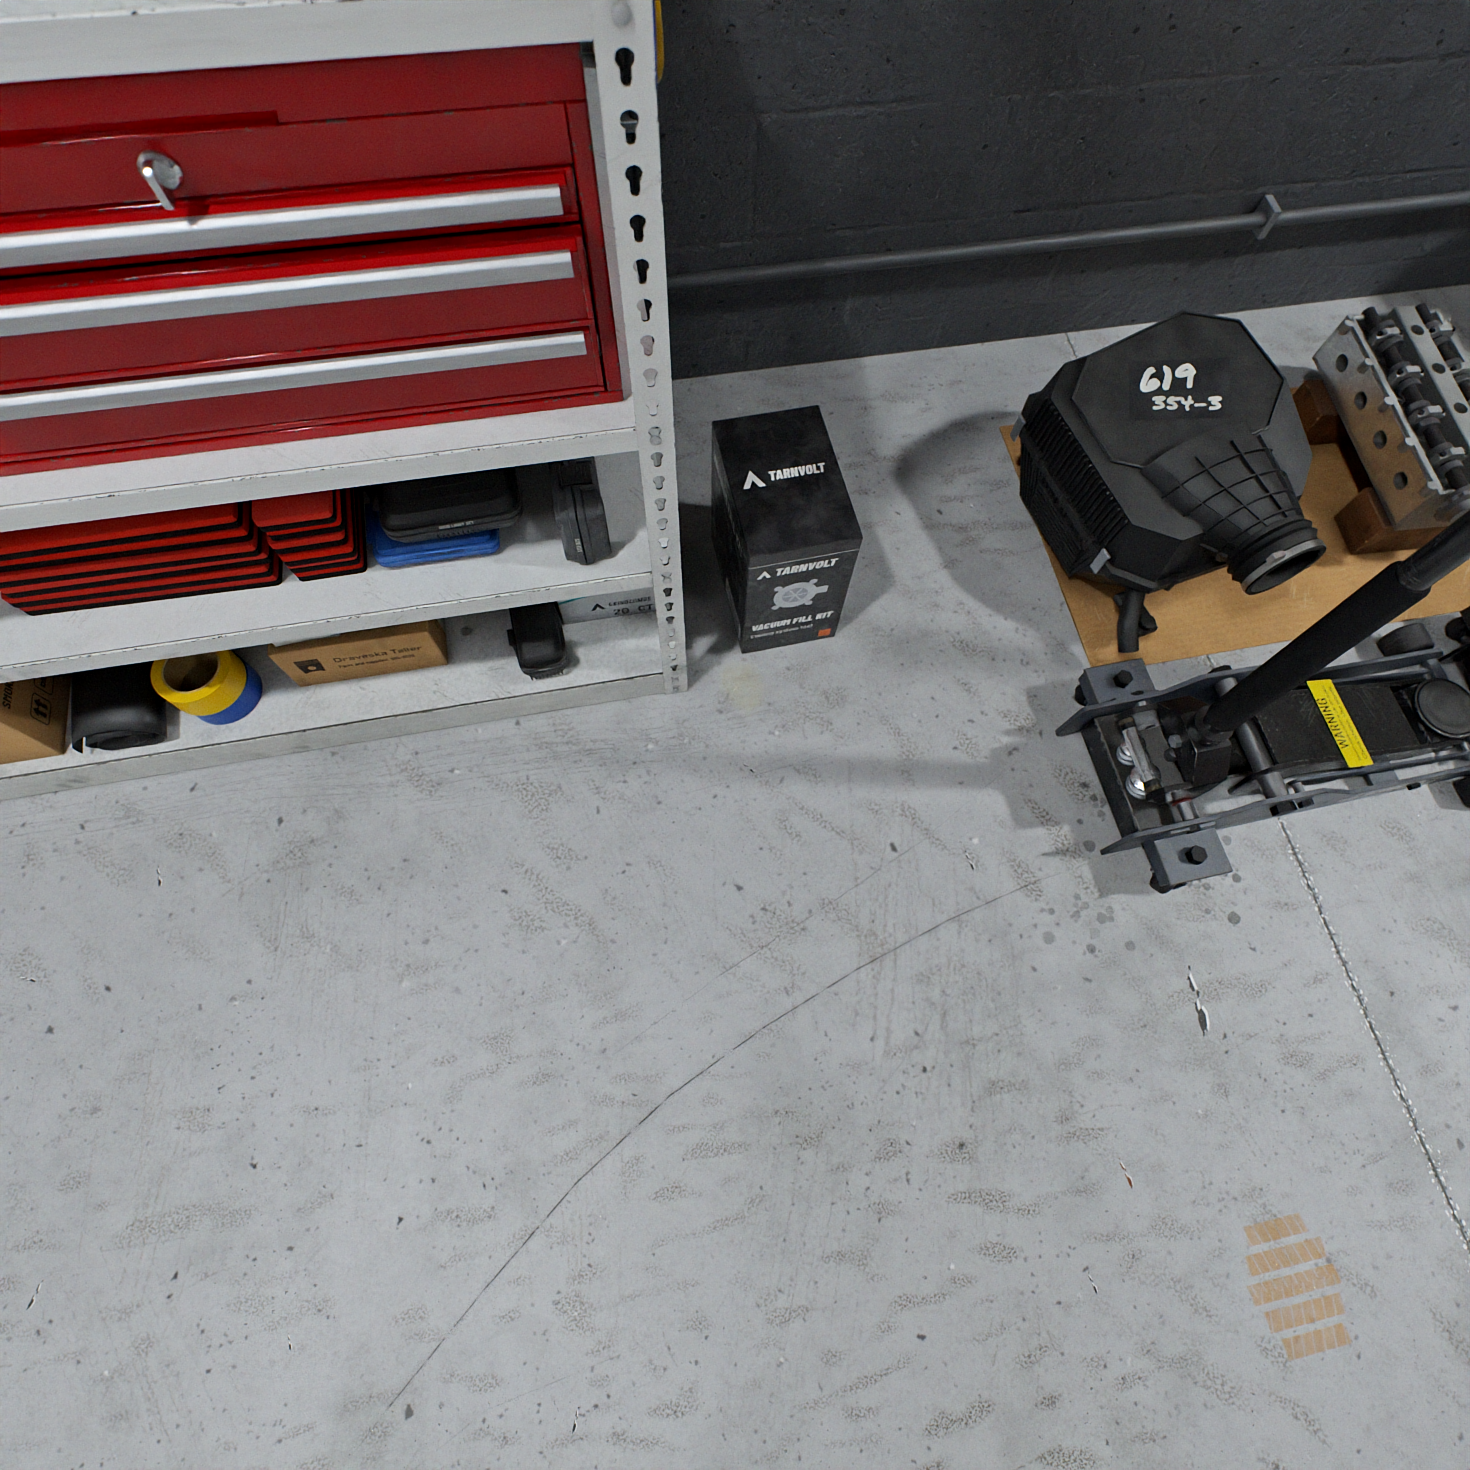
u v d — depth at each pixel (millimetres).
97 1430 1052
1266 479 1295
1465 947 1364
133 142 578
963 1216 1187
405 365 762
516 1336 1110
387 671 1360
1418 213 1712
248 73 555
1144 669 1420
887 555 1587
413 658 1340
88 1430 1052
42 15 481
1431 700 1439
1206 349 1383
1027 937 1336
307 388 789
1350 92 1438
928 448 1685
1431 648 1510
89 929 1271
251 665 1362
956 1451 1087
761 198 1398
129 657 1054
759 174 1360
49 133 564
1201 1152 1232
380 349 759
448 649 1390
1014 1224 1186
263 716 1331
